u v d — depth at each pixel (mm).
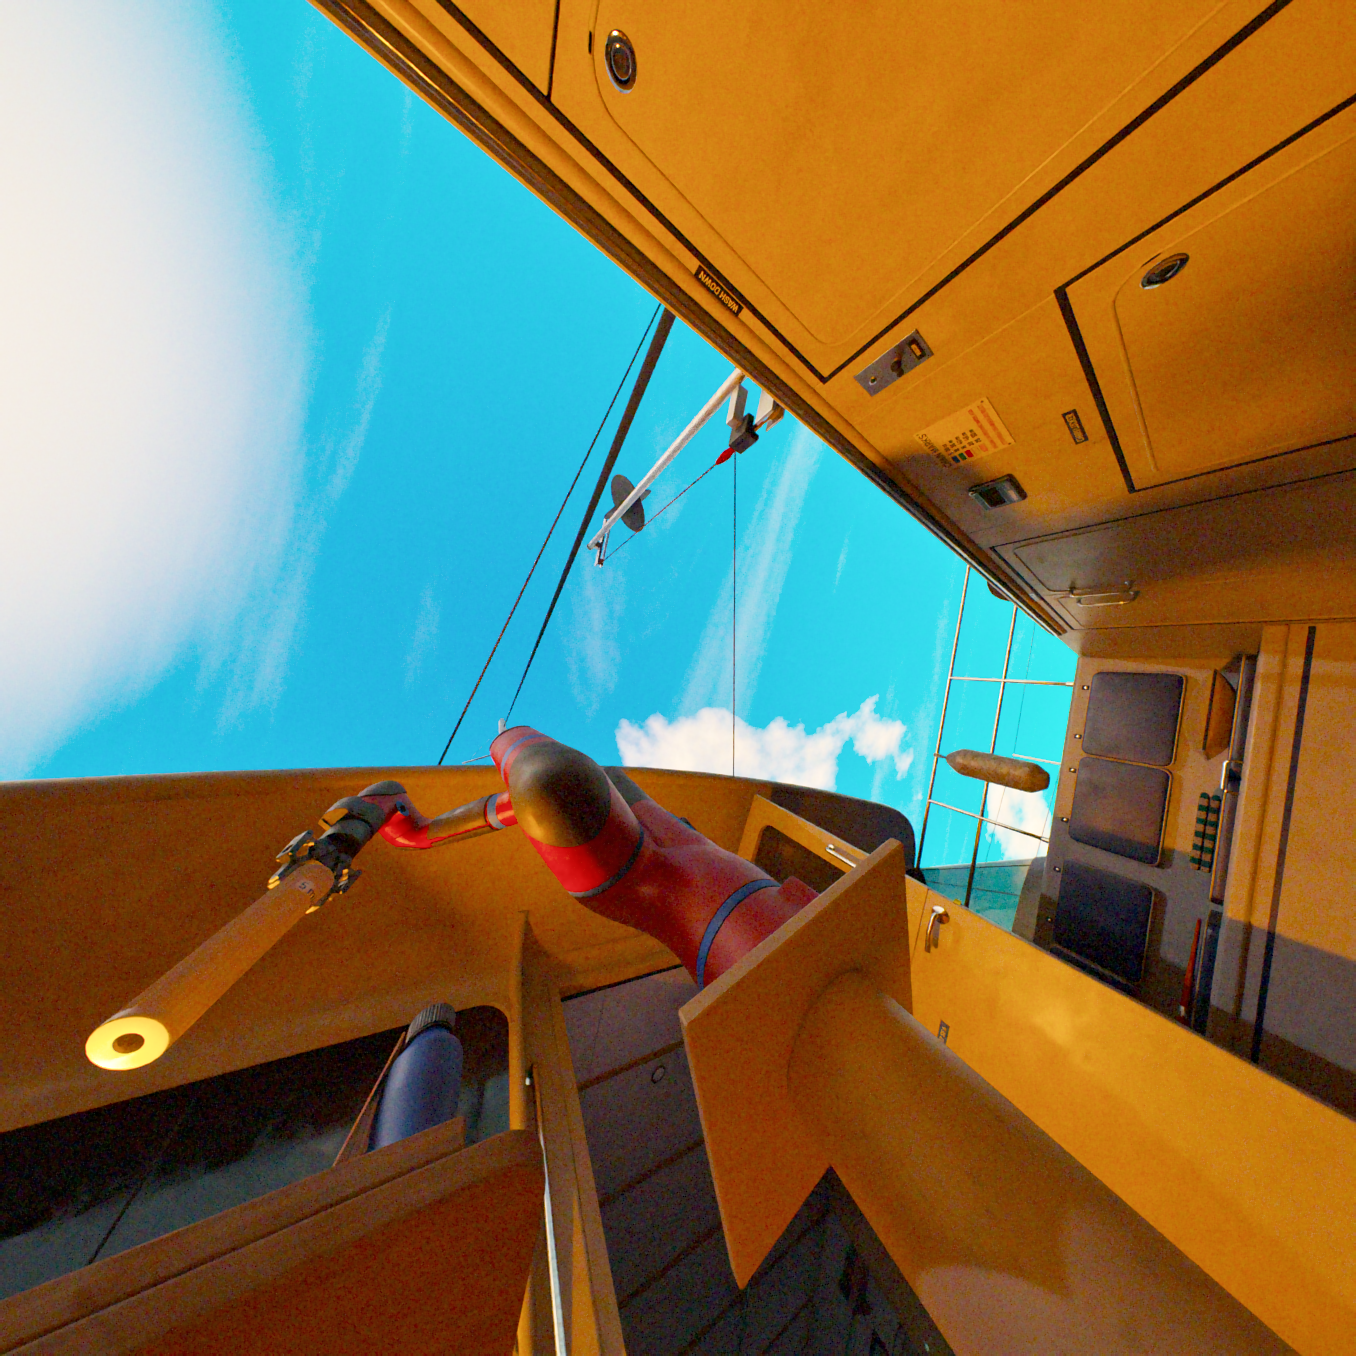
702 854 423
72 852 904
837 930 262
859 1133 200
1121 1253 144
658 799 1814
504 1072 1085
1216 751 1270
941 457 707
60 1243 671
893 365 540
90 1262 659
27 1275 636
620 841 455
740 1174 226
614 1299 764
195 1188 763
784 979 235
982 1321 147
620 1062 1798
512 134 378
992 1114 187
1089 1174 171
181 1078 909
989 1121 184
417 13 322
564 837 411
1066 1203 157
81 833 912
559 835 409
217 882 1034
